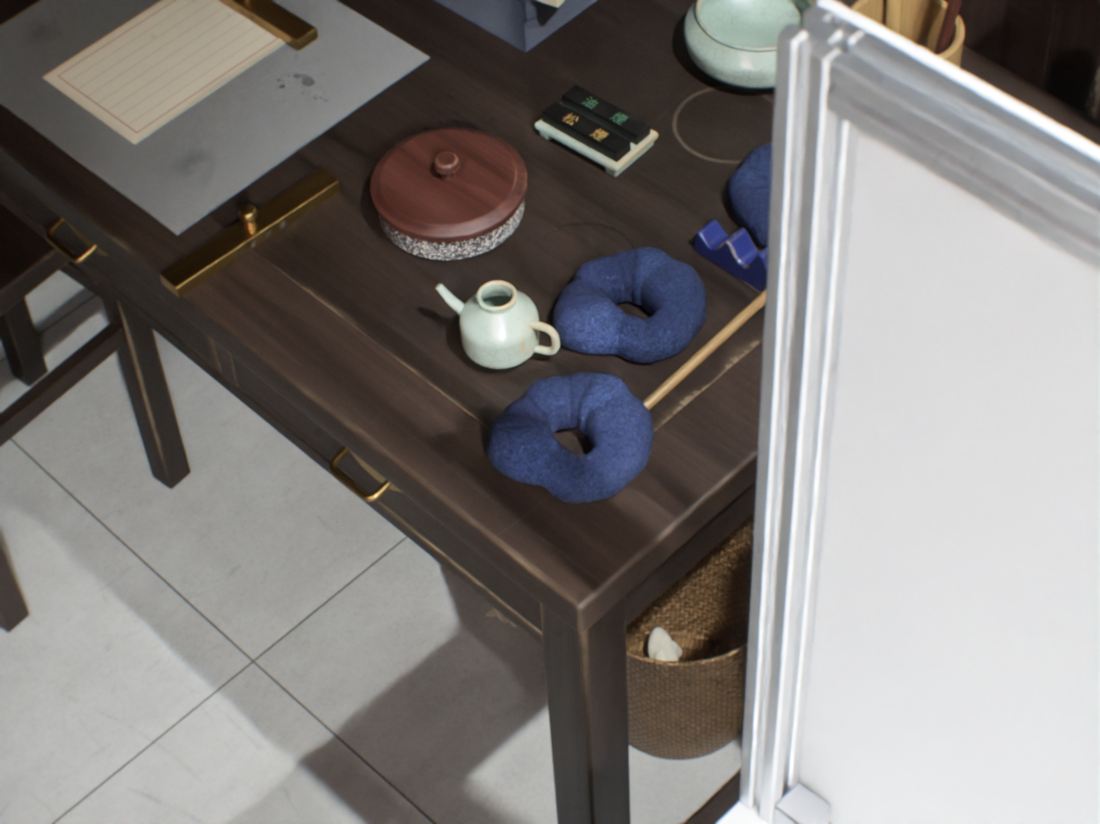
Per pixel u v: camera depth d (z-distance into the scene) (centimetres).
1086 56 177.8
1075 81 180.5
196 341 182.3
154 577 249.9
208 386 269.2
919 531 117.3
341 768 232.1
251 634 244.1
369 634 243.6
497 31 187.2
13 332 262.4
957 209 99.2
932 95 94.1
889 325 108.4
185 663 241.7
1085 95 180.6
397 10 190.6
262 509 256.0
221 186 176.1
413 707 236.9
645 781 229.7
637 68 184.2
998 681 120.3
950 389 107.7
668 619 240.5
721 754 231.6
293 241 171.8
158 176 177.2
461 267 169.2
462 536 155.1
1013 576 113.2
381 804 228.9
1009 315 100.9
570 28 188.1
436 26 188.9
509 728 234.7
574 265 168.9
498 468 154.5
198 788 230.9
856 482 119.1
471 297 161.0
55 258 220.0
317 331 165.3
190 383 269.6
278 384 164.4
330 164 177.6
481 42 187.2
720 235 168.4
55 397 233.1
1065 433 102.9
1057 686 116.2
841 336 112.0
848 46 96.3
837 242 105.7
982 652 119.7
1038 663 116.2
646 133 175.9
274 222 171.7
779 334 110.7
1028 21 180.6
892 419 113.0
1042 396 102.6
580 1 188.6
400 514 170.8
